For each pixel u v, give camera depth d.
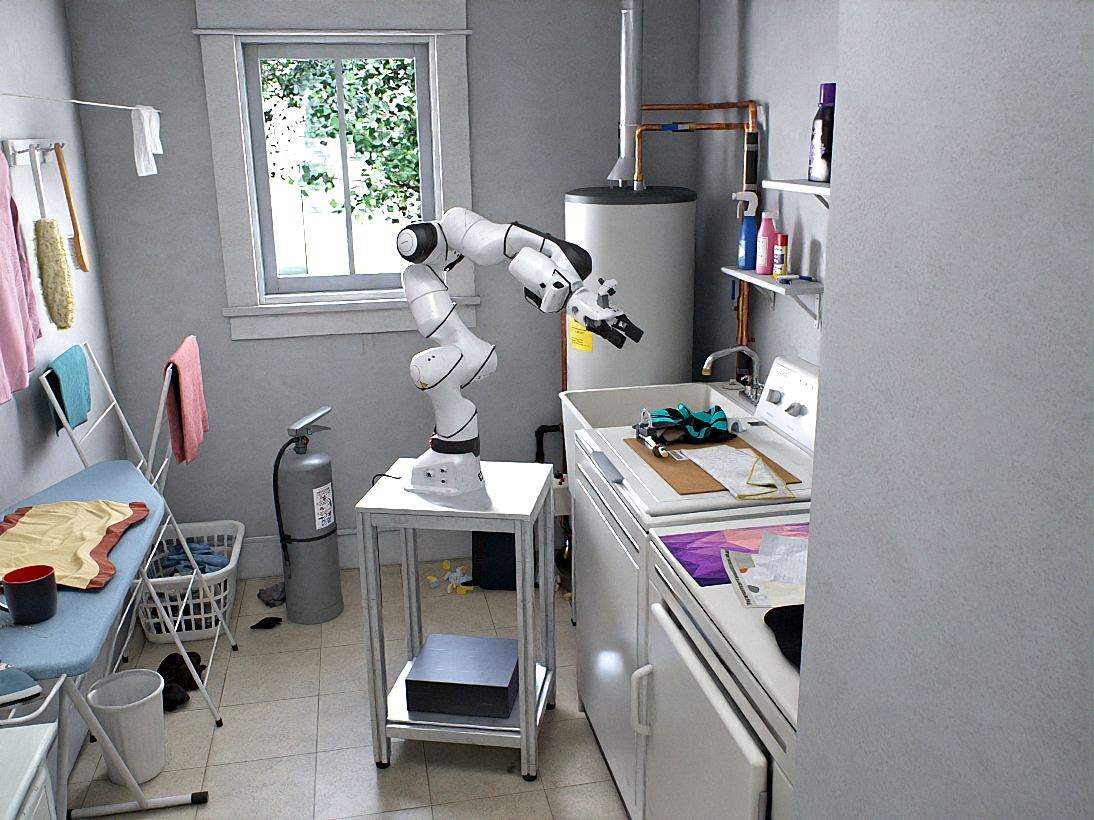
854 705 1.148
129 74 3.411
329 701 3.095
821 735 1.240
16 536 2.113
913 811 1.034
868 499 1.084
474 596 3.778
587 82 3.725
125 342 3.643
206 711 3.051
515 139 3.728
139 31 3.382
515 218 3.807
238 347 3.729
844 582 1.152
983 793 0.910
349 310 3.732
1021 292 0.812
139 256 3.574
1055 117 0.759
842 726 1.182
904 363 0.994
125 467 2.593
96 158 3.461
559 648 3.391
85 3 3.328
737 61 3.420
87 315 3.337
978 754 0.914
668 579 1.950
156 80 3.433
